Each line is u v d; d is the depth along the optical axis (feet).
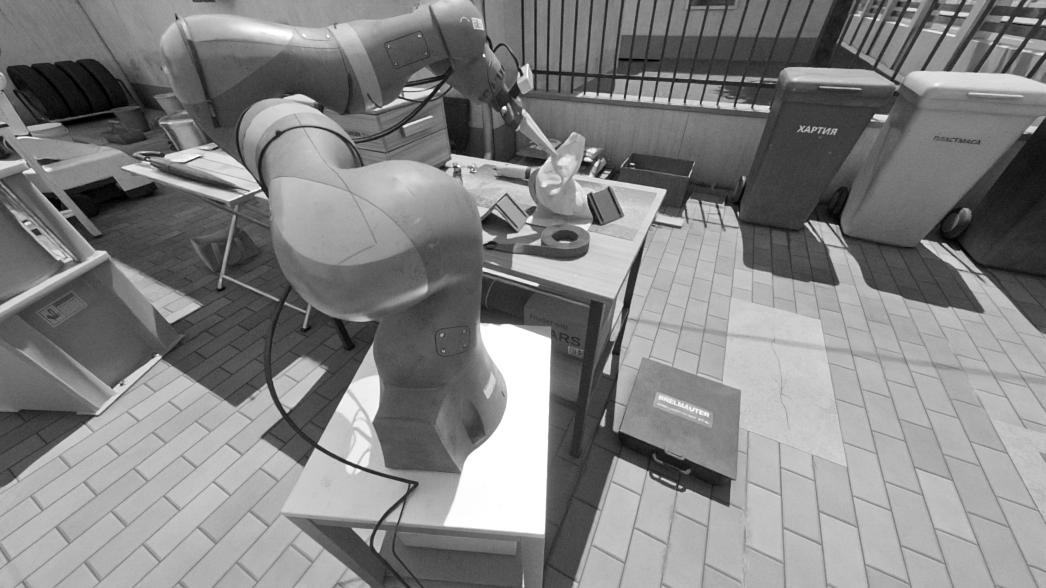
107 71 16.128
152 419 4.534
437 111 3.875
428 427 1.589
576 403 3.526
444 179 1.370
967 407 4.472
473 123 10.545
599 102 9.821
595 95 10.055
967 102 5.605
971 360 5.040
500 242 2.959
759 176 7.414
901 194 6.722
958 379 4.797
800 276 6.607
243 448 4.216
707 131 9.097
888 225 7.117
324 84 1.934
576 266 2.675
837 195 8.139
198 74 1.618
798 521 3.536
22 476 4.006
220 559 3.373
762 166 7.280
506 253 2.829
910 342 5.318
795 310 5.898
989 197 6.792
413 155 3.742
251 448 4.215
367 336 5.601
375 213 1.172
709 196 9.287
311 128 1.485
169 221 8.732
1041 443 4.099
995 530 3.449
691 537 3.447
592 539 3.448
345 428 2.087
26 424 4.509
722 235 7.785
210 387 4.900
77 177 8.534
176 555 3.404
